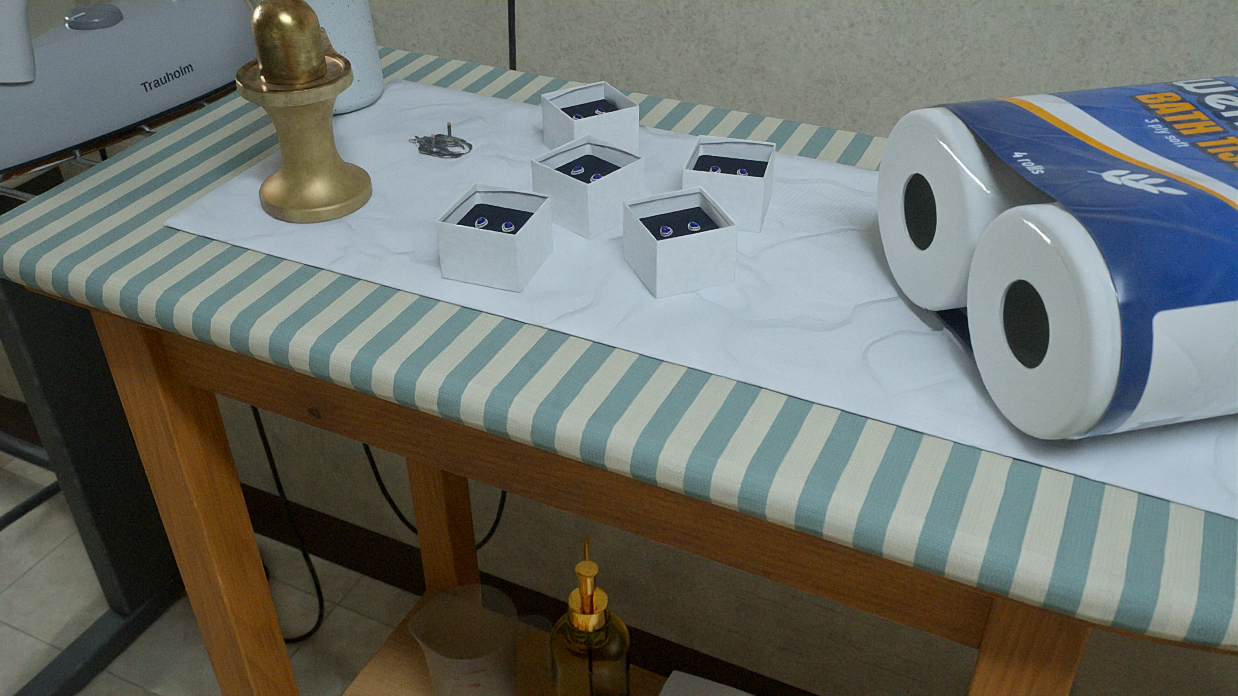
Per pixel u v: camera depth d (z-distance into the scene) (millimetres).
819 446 542
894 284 653
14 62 791
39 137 816
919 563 503
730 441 546
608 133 767
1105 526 497
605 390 579
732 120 846
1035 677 552
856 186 751
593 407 568
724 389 579
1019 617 536
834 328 617
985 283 545
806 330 616
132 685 1502
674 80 995
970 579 495
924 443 543
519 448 651
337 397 701
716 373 588
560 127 770
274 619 951
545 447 573
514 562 1485
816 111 952
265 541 1717
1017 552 486
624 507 638
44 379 1304
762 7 923
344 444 1510
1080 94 595
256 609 924
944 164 569
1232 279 475
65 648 1492
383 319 634
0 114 795
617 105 795
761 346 604
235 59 931
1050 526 497
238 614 904
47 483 1827
